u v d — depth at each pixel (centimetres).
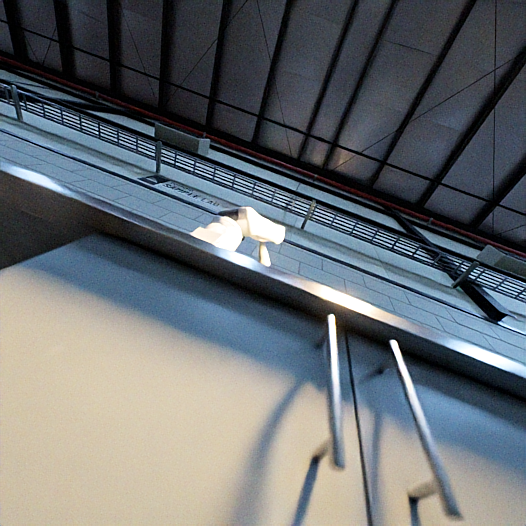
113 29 630.7
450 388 32.5
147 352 23.4
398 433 24.5
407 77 564.5
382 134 628.0
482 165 589.6
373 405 26.4
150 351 23.6
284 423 21.8
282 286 35.4
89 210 36.7
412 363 34.4
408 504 19.5
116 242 36.6
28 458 15.1
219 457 18.2
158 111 672.0
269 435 20.6
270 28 578.4
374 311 35.9
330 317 30.7
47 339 21.5
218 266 36.3
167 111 708.7
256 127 676.9
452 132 581.3
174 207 205.7
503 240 608.5
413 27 524.3
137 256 35.3
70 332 22.7
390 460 22.0
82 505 14.2
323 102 636.1
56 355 20.6
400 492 20.0
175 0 580.2
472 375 35.5
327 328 29.1
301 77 616.6
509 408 32.8
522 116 530.4
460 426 27.7
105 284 29.0
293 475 18.7
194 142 401.4
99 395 19.1
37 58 689.5
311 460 20.0
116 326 24.7
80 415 17.7
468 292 256.6
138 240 37.4
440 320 183.6
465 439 26.4
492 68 515.2
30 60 696.7
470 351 34.9
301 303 36.2
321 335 30.8
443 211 658.6
